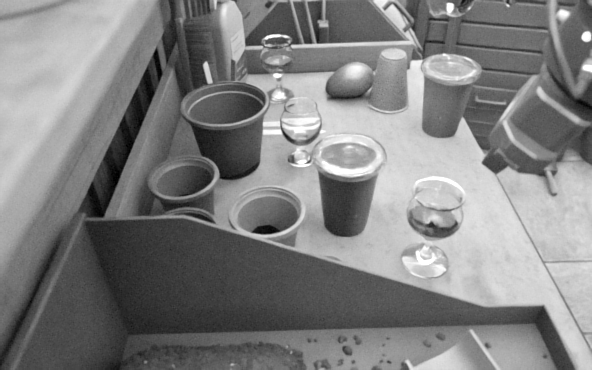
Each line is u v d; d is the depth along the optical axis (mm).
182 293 534
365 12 1301
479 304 553
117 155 864
